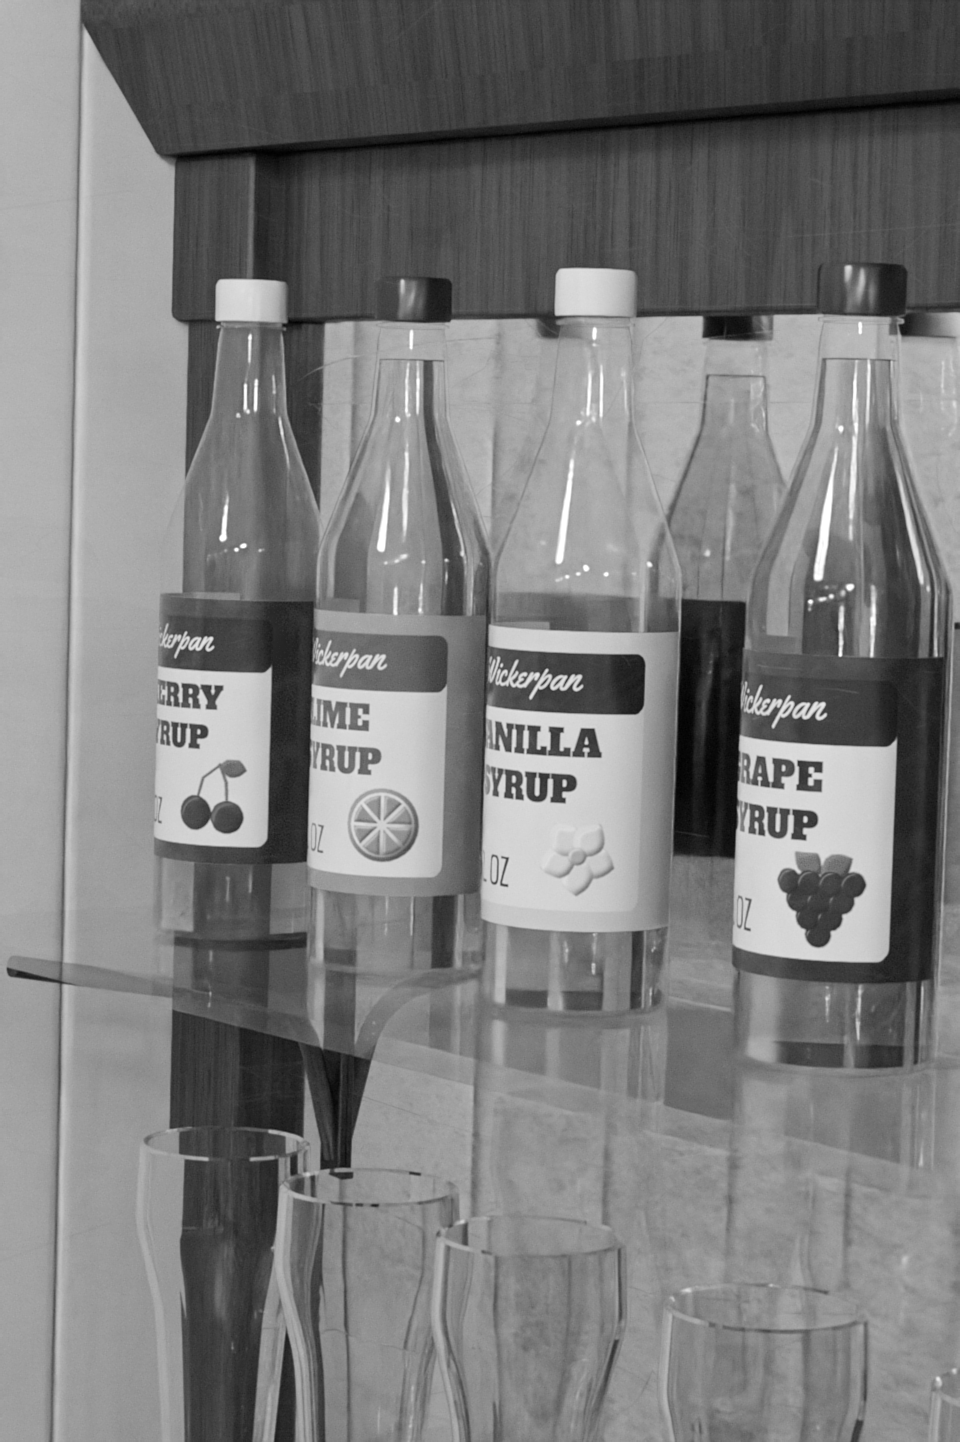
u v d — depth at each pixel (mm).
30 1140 1762
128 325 1760
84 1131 1781
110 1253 1796
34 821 1749
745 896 1308
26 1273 1766
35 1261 1769
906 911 1291
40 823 1751
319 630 1513
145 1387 1816
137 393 1766
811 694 1282
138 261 1761
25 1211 1763
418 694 1492
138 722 1782
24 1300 1767
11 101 1710
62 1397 1786
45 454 1737
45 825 1753
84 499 1753
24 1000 1754
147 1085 1802
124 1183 1798
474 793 1512
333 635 1503
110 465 1760
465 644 1500
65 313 1738
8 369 1721
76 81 1731
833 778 1281
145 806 1788
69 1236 1781
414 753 1494
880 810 1283
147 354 1768
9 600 1731
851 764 1281
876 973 1288
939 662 1293
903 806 1286
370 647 1492
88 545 1756
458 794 1504
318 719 1515
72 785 1762
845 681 1279
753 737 1302
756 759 1300
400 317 1503
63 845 1762
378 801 1496
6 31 1706
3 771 1736
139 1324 1810
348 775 1500
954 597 1309
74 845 1765
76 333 1745
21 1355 1768
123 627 1772
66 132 1730
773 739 1292
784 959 1293
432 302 1504
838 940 1286
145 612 1779
